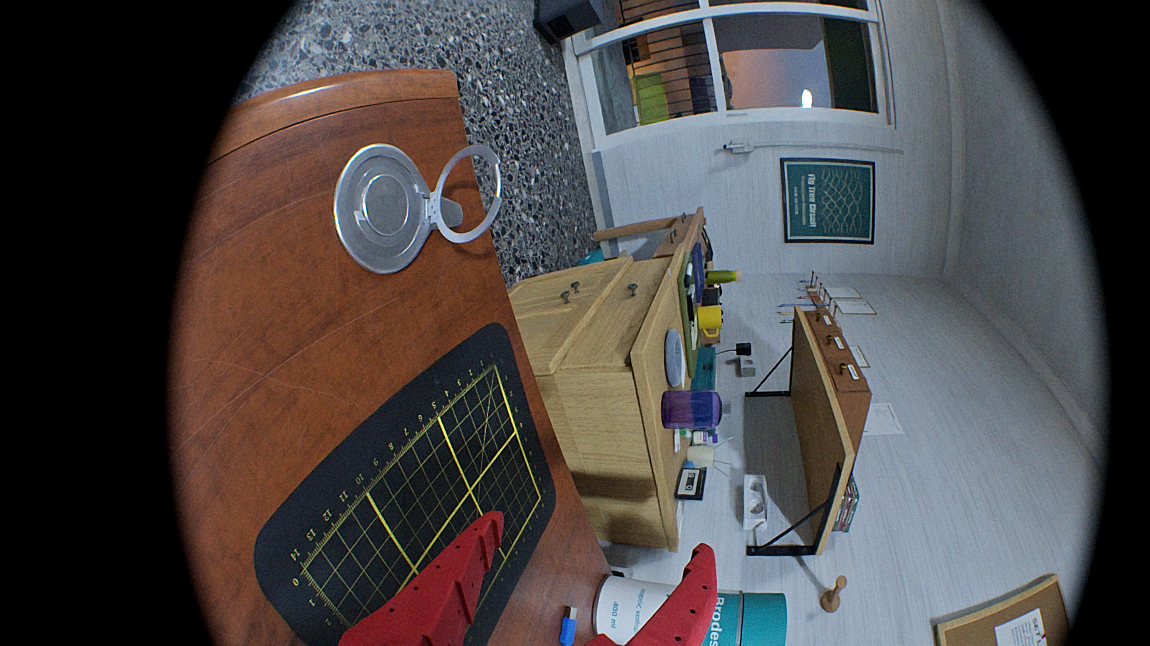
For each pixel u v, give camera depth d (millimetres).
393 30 463
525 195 1279
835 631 515
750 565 697
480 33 819
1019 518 424
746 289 1915
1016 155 568
